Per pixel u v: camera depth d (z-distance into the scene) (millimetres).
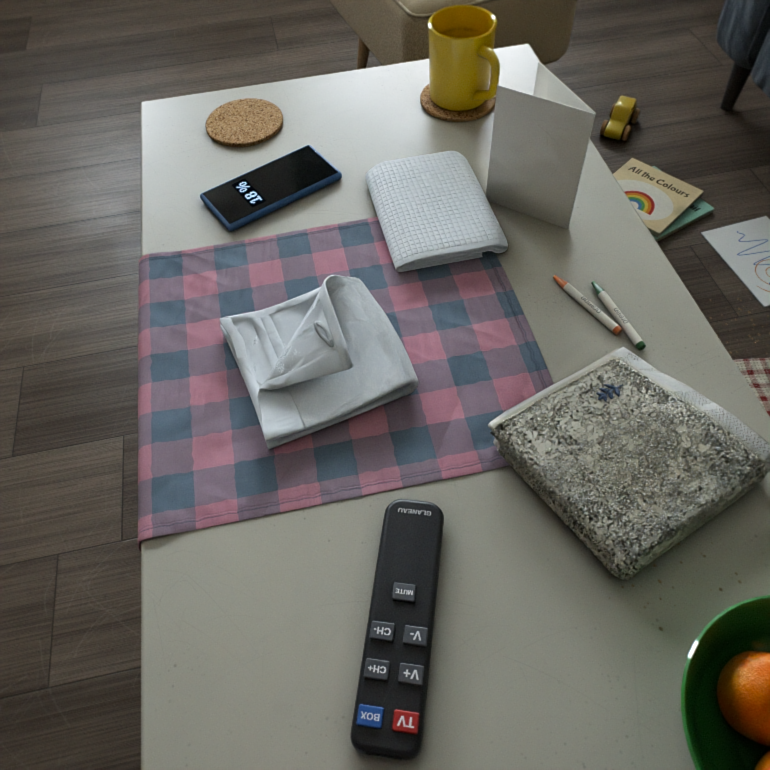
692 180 1473
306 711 478
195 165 842
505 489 571
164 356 665
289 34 1896
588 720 468
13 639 960
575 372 638
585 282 703
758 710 422
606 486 540
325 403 611
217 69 1805
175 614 521
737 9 1408
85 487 1096
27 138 1657
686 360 641
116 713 899
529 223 758
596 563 531
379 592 508
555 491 537
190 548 551
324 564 539
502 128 703
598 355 648
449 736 465
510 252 733
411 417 614
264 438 607
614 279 704
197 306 704
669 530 517
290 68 1795
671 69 1722
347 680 488
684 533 522
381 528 555
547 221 758
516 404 618
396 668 477
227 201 784
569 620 507
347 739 467
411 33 1274
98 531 1051
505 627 506
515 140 705
